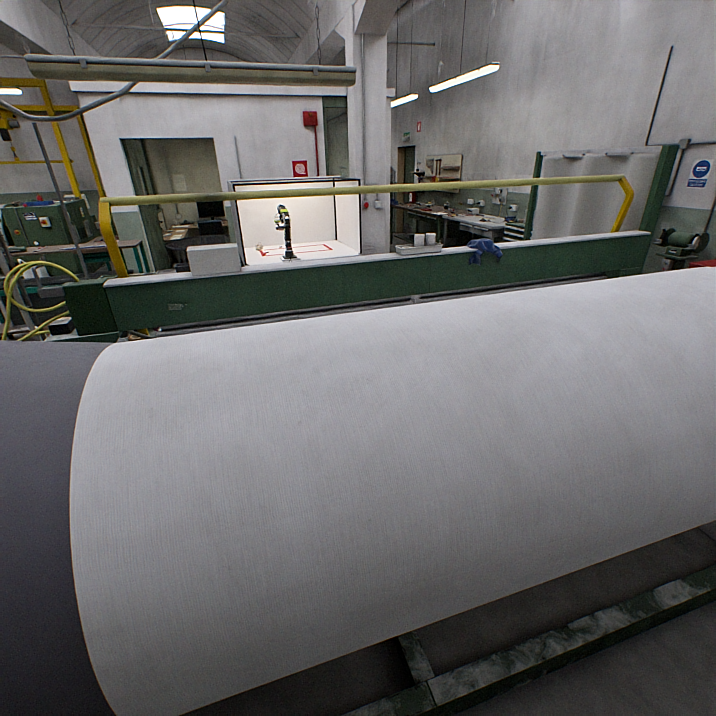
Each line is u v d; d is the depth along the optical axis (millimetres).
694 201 3785
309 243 5187
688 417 1090
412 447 896
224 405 870
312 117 5022
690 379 1121
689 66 3653
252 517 789
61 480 742
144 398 861
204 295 1677
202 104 4667
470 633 1642
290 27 6796
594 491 1006
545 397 1008
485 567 958
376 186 1889
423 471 888
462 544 913
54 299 4409
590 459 999
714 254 3695
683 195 3868
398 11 8745
